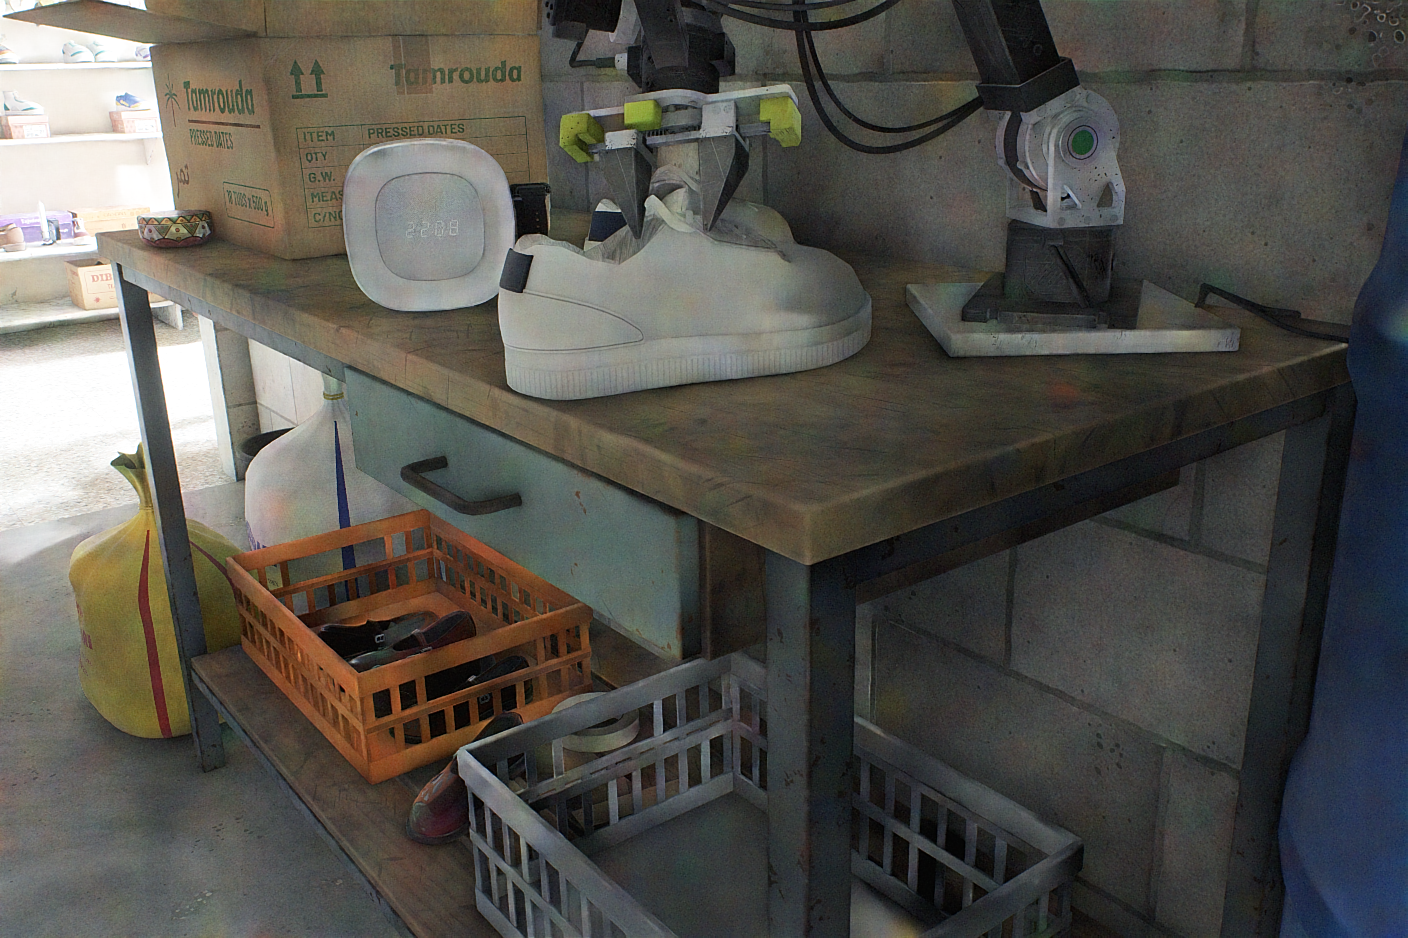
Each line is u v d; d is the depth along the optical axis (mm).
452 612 1894
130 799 1929
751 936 1280
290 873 1743
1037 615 1328
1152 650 1220
